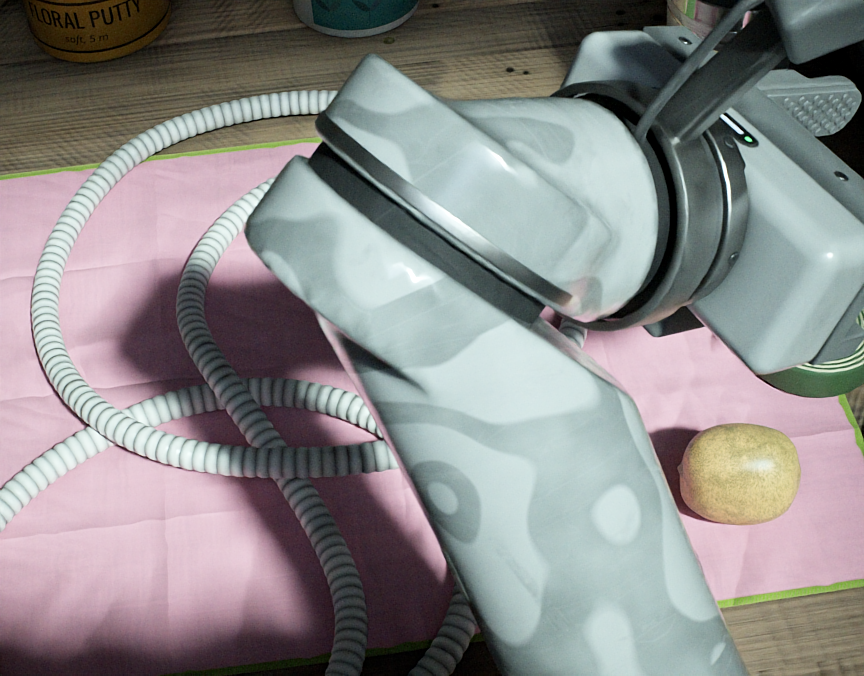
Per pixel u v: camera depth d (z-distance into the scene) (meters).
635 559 0.341
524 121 0.345
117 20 0.800
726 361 0.656
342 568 0.573
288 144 0.764
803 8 0.328
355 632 0.550
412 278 0.318
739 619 0.570
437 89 0.792
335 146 0.328
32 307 0.677
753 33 0.348
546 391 0.330
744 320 0.389
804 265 0.370
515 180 0.314
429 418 0.334
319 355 0.667
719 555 0.589
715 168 0.374
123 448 0.636
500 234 0.317
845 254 0.368
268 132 0.774
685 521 0.600
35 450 0.637
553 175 0.337
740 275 0.388
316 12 0.815
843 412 0.634
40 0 0.789
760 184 0.381
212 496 0.617
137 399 0.654
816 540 0.591
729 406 0.639
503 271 0.320
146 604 0.583
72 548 0.603
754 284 0.384
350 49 0.819
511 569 0.341
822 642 0.561
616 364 0.656
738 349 0.393
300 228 0.326
